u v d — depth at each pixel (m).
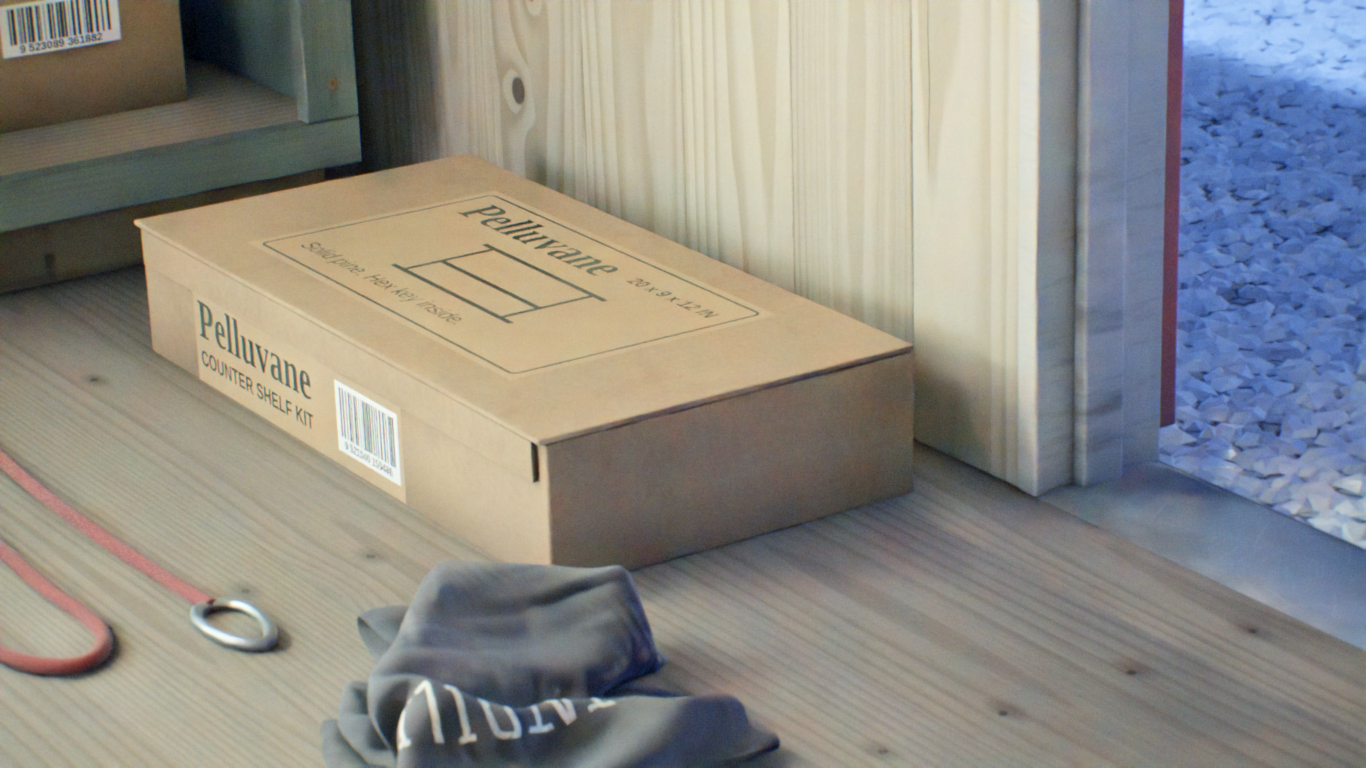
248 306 2.306
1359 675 1.893
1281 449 2.230
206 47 2.835
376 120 2.820
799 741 1.836
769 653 1.943
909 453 2.157
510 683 1.841
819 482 2.123
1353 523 2.099
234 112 2.683
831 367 2.103
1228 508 2.116
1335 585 1.999
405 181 2.513
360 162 2.862
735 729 1.833
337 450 2.246
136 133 2.633
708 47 2.365
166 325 2.445
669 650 1.952
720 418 2.066
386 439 2.180
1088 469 2.153
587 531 2.034
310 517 2.163
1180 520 2.100
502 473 2.055
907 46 2.167
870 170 2.231
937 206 2.176
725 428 2.070
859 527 2.119
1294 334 2.447
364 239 2.380
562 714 1.799
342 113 2.656
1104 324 2.126
